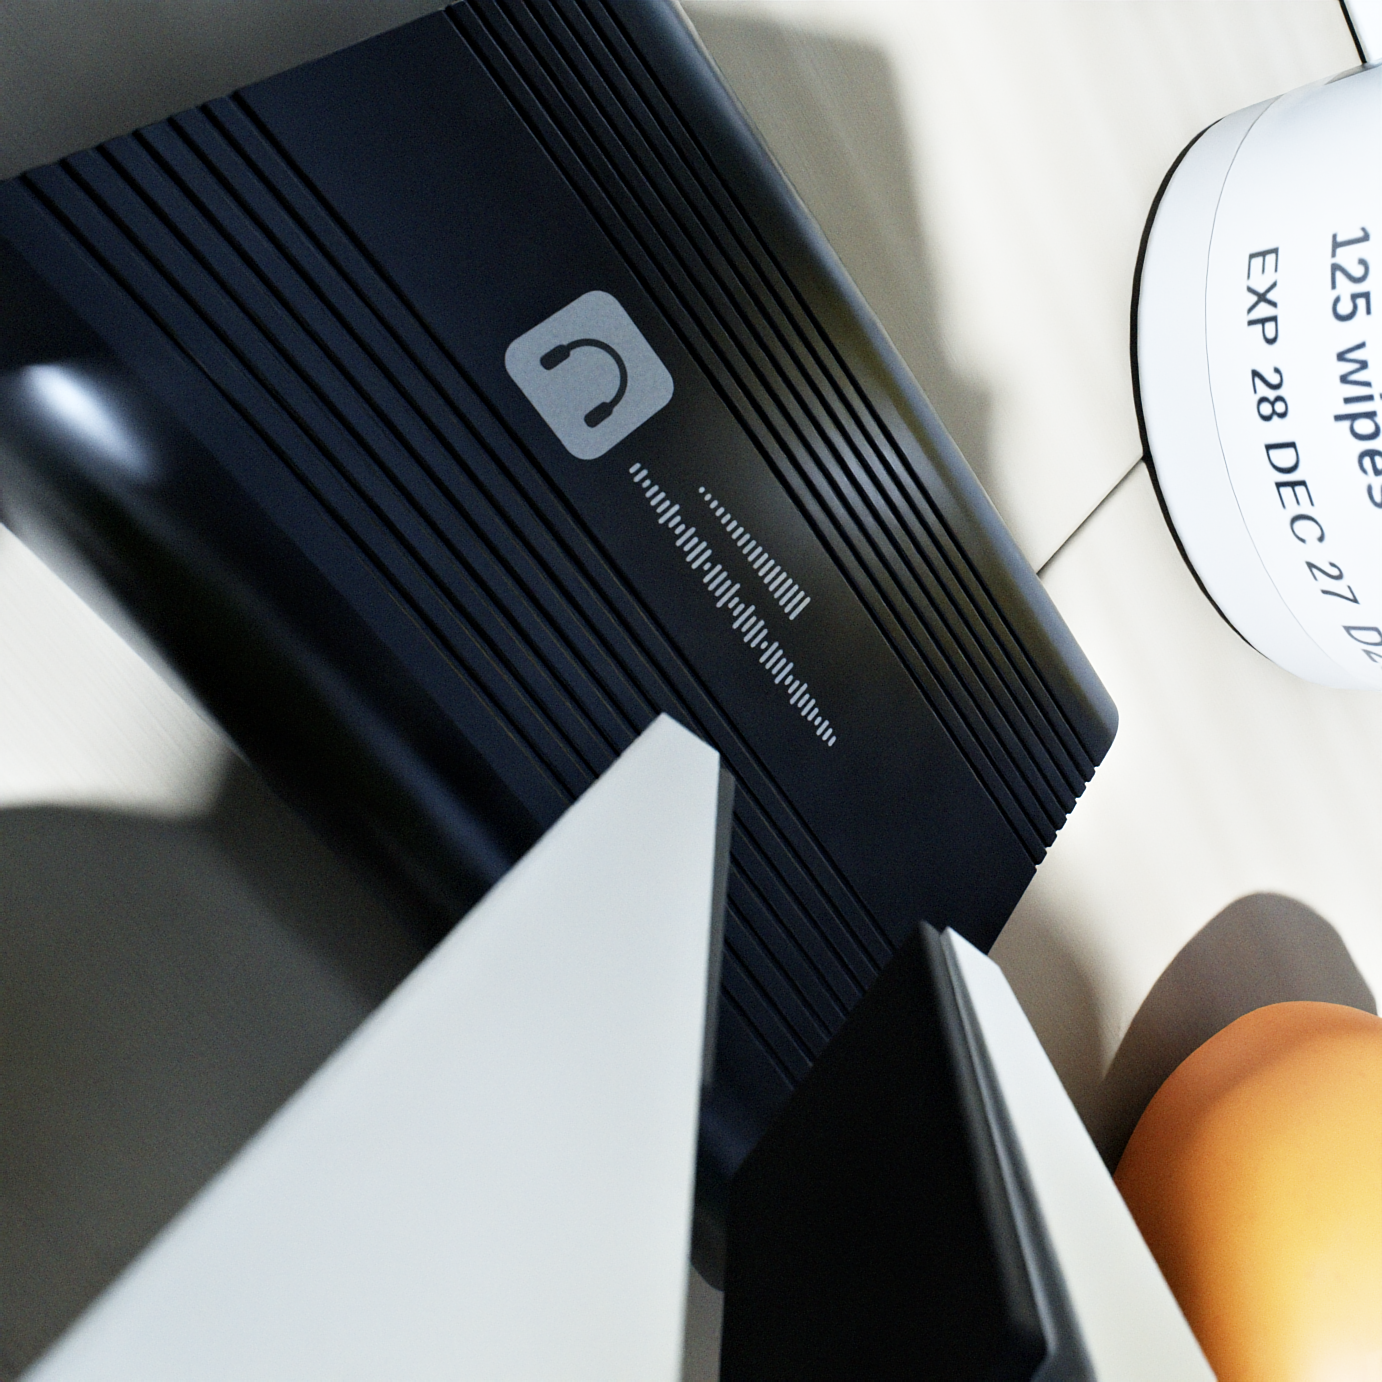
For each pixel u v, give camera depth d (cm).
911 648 13.2
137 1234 9.9
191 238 9.2
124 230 9.0
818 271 13.1
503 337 10.6
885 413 13.4
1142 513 19.2
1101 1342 5.2
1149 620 19.0
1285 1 24.6
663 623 11.3
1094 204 19.5
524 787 10.3
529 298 10.8
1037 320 18.2
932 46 17.4
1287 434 17.1
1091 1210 6.2
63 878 9.9
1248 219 18.2
